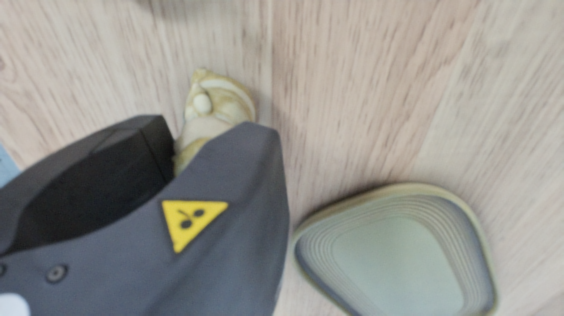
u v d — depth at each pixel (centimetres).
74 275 6.7
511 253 31.4
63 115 19.7
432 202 24.1
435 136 21.1
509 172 23.5
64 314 6.0
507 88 18.6
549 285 36.5
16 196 8.8
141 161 12.4
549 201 25.9
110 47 16.8
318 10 15.6
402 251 28.9
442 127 20.6
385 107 19.5
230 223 7.7
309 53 17.1
